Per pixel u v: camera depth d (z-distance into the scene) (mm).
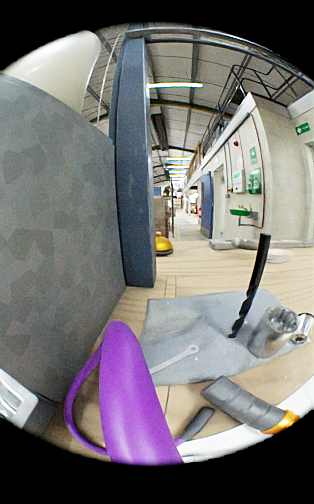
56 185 89
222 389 54
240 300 196
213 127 5226
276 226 1235
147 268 245
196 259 379
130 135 180
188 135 7281
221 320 163
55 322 84
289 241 427
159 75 2265
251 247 312
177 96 3502
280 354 82
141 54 90
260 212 1446
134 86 141
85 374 70
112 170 187
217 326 154
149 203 212
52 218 90
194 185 8396
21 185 58
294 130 761
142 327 166
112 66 1568
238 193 2040
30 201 68
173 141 8867
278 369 65
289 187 1065
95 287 152
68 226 109
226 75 1499
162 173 21464
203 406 54
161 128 6002
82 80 70
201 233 4702
